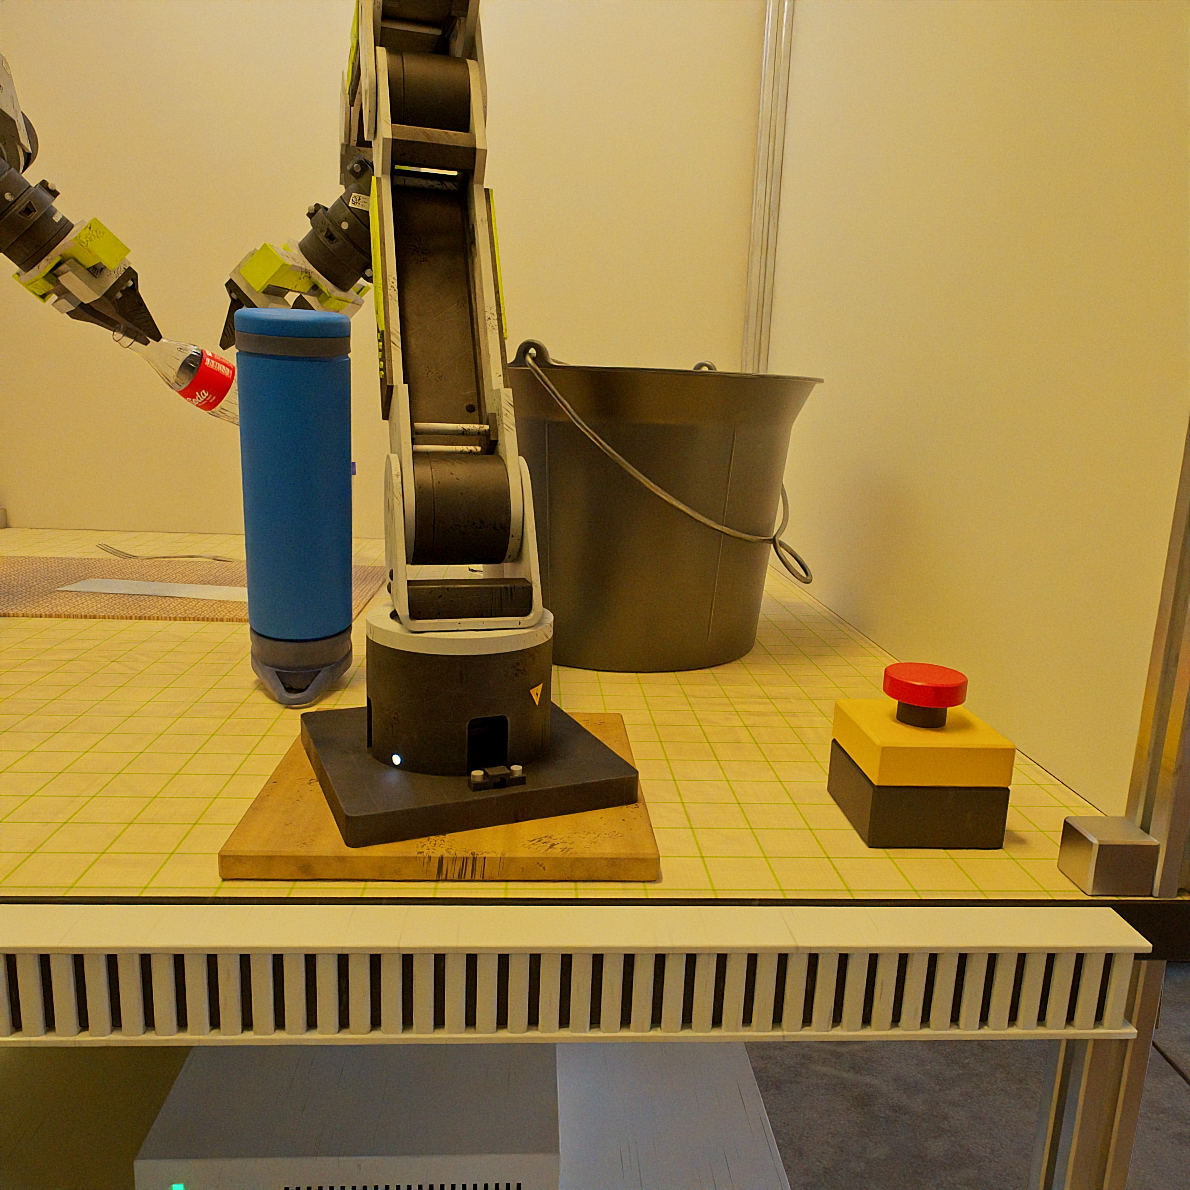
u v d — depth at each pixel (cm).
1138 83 50.1
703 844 46.1
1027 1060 160.5
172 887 40.3
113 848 43.4
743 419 70.3
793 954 38.6
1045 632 57.7
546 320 128.1
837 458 97.9
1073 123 56.1
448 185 57.9
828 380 101.6
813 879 43.1
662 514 70.3
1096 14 54.0
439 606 45.4
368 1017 38.1
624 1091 117.5
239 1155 86.7
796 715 65.5
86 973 36.8
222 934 37.5
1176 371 46.5
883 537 84.6
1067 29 57.0
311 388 59.3
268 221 123.4
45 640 76.2
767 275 125.9
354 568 108.9
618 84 122.7
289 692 66.0
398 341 50.6
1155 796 43.6
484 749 49.2
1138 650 48.9
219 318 125.4
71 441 127.4
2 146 76.8
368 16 55.6
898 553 81.0
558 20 120.8
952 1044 163.7
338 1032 38.2
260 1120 90.9
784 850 45.8
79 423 127.0
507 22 120.4
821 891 42.1
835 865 44.5
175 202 122.2
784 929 39.5
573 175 124.6
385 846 41.6
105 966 36.9
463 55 58.7
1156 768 43.4
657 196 125.8
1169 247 47.3
